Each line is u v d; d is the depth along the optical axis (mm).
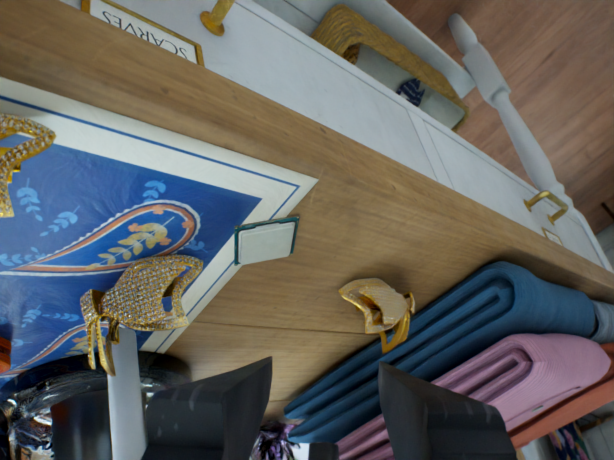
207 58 277
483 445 152
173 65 195
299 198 253
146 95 175
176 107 184
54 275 241
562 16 1351
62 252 229
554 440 2255
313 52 391
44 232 214
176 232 244
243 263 280
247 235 259
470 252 381
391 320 341
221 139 203
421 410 168
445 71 1109
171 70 192
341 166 252
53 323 278
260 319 361
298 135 237
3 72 148
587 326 528
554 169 2087
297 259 305
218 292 308
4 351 274
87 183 198
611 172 2299
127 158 195
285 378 498
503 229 401
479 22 1284
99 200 209
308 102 338
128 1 251
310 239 290
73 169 190
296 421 680
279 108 238
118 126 180
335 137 265
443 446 152
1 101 155
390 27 962
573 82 1621
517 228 434
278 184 239
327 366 509
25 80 153
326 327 416
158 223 234
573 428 2468
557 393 433
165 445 166
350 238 304
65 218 211
